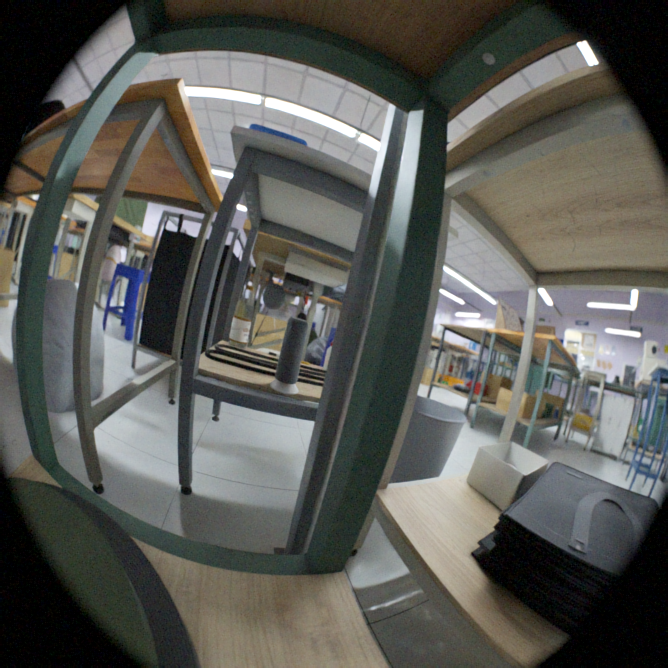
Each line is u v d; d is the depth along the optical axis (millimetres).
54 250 707
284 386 447
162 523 255
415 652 116
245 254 741
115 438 365
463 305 8642
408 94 185
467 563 179
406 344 184
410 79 170
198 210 682
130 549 81
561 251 350
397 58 157
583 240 261
